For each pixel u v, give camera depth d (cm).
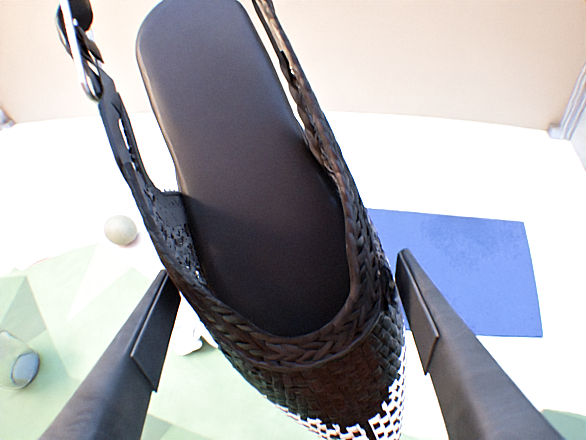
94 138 89.8
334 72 73.2
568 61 55.5
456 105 71.9
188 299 10.0
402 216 58.1
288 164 14.4
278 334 14.2
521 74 61.3
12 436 38.8
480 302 45.8
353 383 10.7
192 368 45.2
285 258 14.3
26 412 41.0
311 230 14.3
